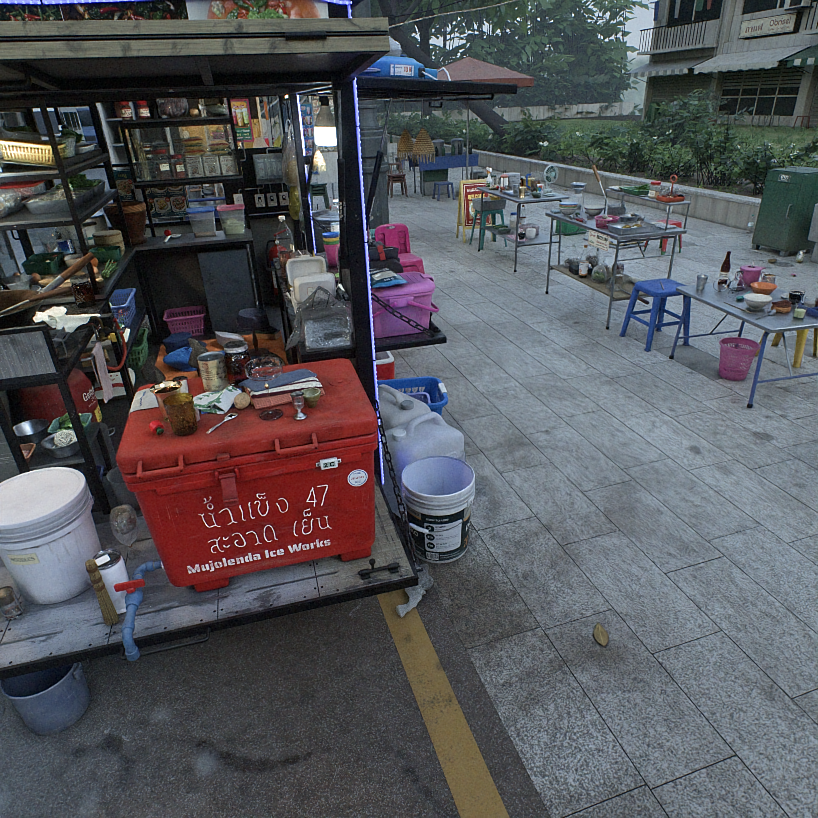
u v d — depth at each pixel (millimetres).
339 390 1878
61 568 1829
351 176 1922
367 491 1847
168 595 1887
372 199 2022
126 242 3660
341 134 1730
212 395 1842
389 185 12018
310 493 1791
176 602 1859
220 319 3981
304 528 1850
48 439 2219
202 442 1620
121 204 3513
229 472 1671
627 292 4799
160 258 3971
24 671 1675
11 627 1793
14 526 1695
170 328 4010
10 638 1755
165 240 3708
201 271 3813
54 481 1884
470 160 11632
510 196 6404
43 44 1126
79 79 1568
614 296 4755
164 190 4059
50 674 1983
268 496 1756
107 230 3671
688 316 4399
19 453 2083
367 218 2045
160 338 3903
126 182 3978
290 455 1698
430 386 3604
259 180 4133
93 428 2392
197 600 1863
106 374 2368
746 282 4017
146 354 3681
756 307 3593
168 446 1606
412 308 2307
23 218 2585
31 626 1793
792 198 6454
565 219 5153
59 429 2358
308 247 3681
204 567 1820
